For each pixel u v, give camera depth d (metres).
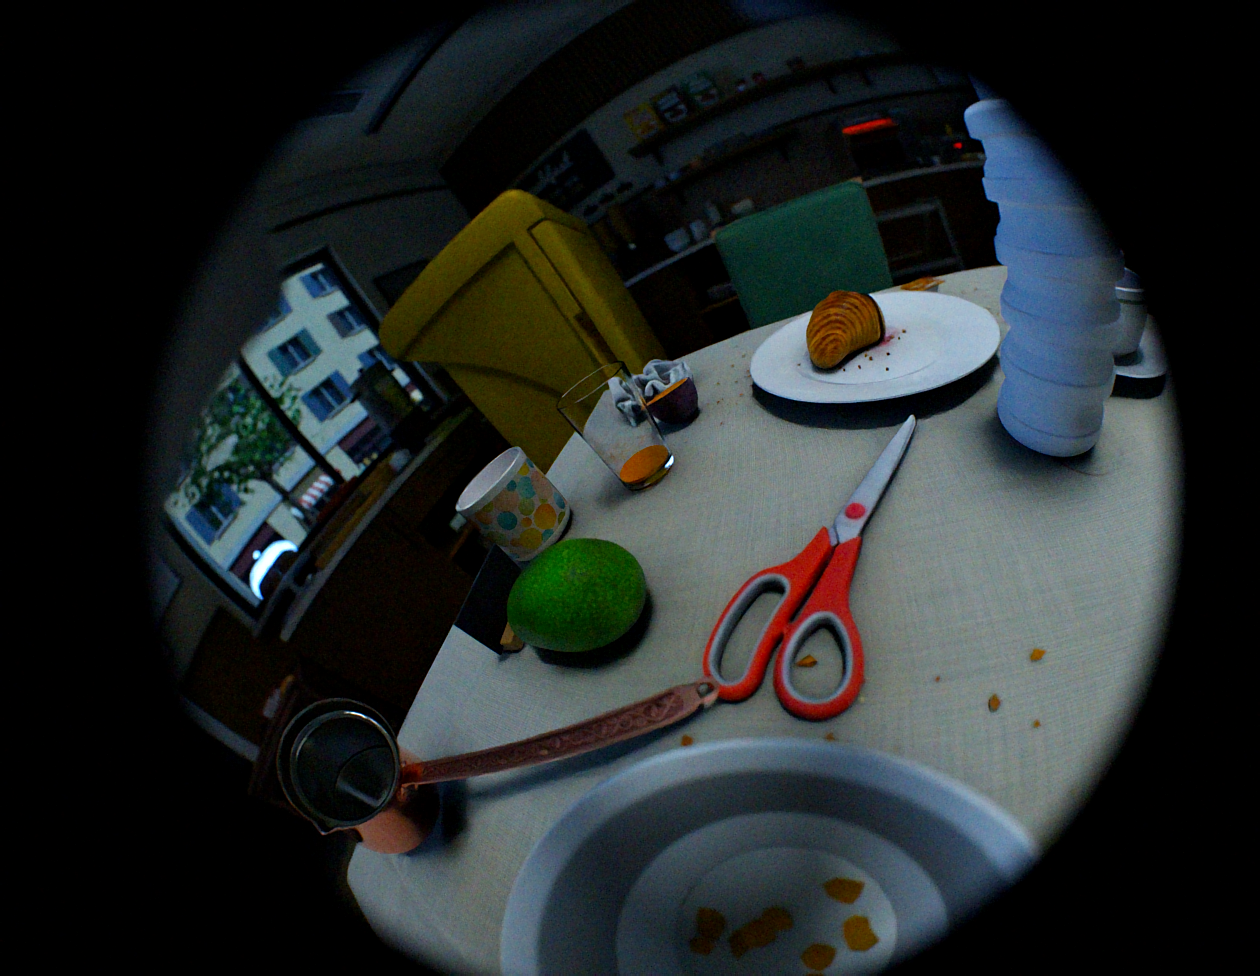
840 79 0.904
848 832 0.060
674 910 0.065
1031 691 0.068
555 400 1.030
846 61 0.711
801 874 0.062
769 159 1.468
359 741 0.143
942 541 0.133
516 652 0.231
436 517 1.697
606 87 1.240
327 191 0.987
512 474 0.267
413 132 1.147
